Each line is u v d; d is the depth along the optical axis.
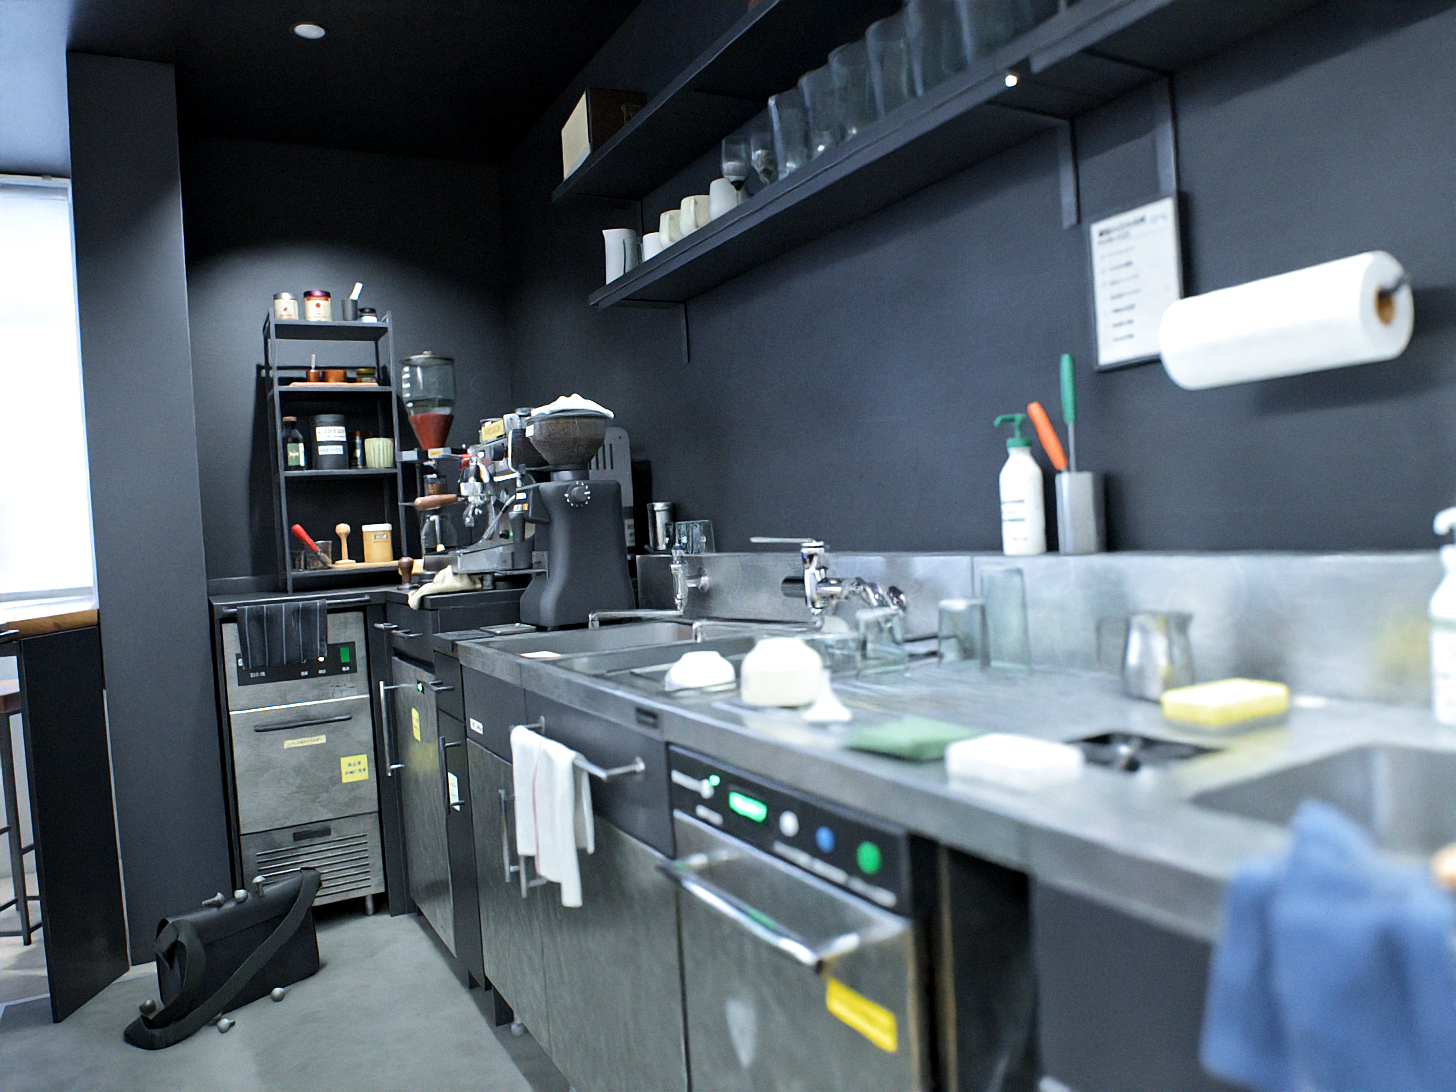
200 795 2.704
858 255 1.844
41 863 2.292
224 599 2.860
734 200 1.907
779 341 2.095
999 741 0.874
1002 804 0.765
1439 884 0.516
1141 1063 0.666
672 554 2.266
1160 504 1.321
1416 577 0.983
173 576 2.677
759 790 1.089
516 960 1.956
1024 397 1.517
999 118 1.385
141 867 2.633
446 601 2.400
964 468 1.641
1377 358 1.067
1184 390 1.278
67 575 3.451
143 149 2.643
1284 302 1.017
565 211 3.091
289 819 2.758
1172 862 0.631
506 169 3.560
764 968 1.105
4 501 3.361
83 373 2.576
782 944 0.950
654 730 1.307
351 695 2.862
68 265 3.454
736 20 2.154
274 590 3.262
